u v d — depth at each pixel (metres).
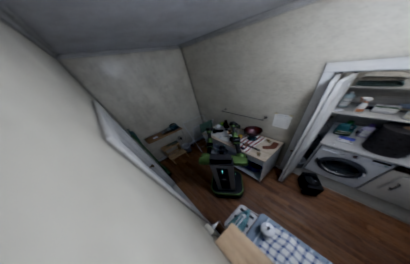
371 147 1.346
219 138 2.080
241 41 1.307
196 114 2.898
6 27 0.424
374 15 0.718
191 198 1.961
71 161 0.149
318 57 0.985
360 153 1.375
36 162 0.106
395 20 0.685
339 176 1.764
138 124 2.138
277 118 1.591
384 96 1.412
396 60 0.750
